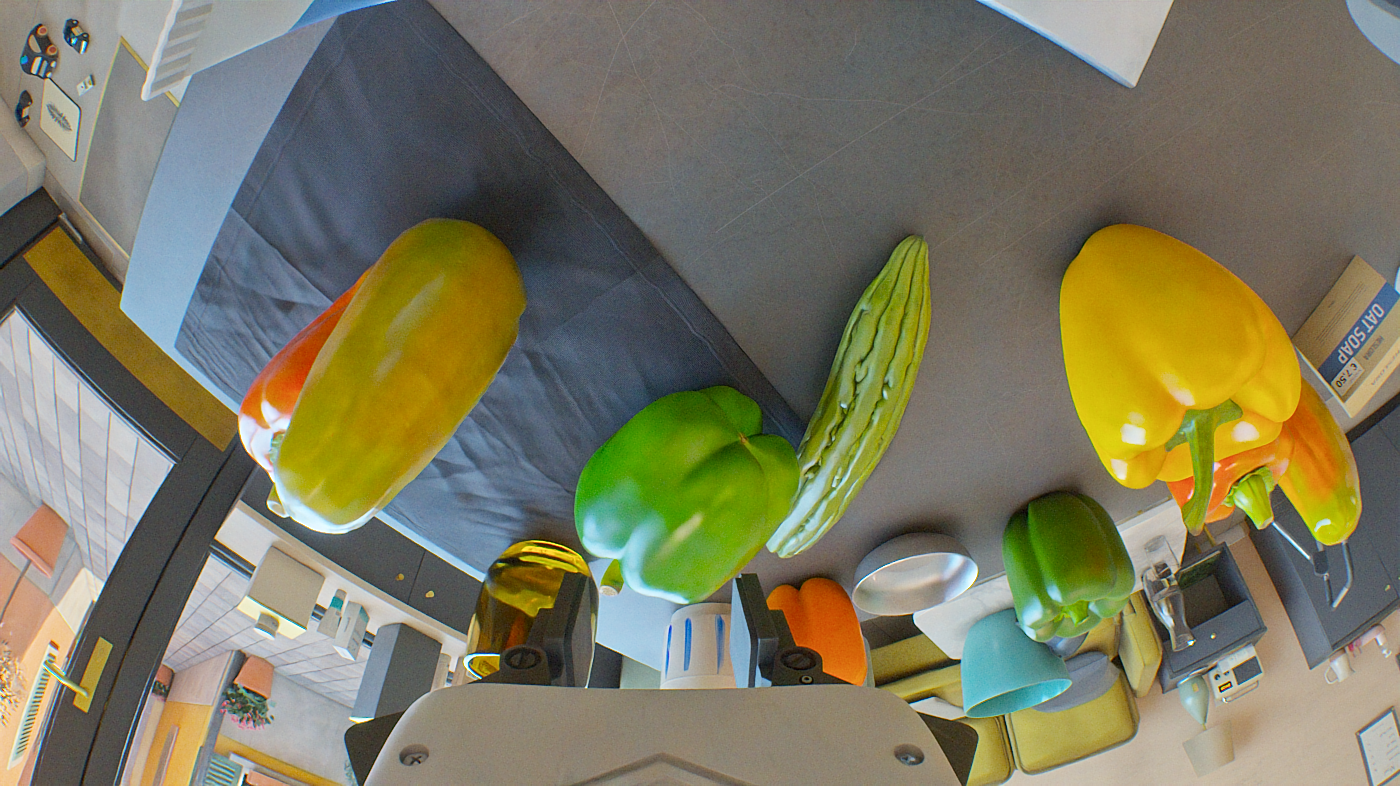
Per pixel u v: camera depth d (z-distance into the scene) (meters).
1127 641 1.538
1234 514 1.827
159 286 0.205
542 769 0.071
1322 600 1.209
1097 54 0.133
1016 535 0.302
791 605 0.350
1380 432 1.276
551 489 0.303
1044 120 0.161
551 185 0.185
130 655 0.756
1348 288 0.176
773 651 0.132
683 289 0.215
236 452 1.267
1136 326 0.141
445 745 0.074
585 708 0.087
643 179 0.185
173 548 0.996
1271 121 0.140
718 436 0.205
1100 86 0.149
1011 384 0.247
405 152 0.173
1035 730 1.811
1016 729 1.887
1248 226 0.176
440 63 0.152
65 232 0.871
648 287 0.213
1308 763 1.014
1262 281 0.194
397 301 0.125
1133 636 1.468
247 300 0.214
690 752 0.078
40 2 0.431
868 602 0.352
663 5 0.144
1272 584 1.610
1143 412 0.135
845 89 0.162
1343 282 0.180
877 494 0.305
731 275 0.212
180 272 0.200
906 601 0.358
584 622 0.154
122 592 0.814
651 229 0.199
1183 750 1.493
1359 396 0.170
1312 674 1.232
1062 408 0.258
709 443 0.202
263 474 1.095
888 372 0.202
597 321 0.225
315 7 0.059
